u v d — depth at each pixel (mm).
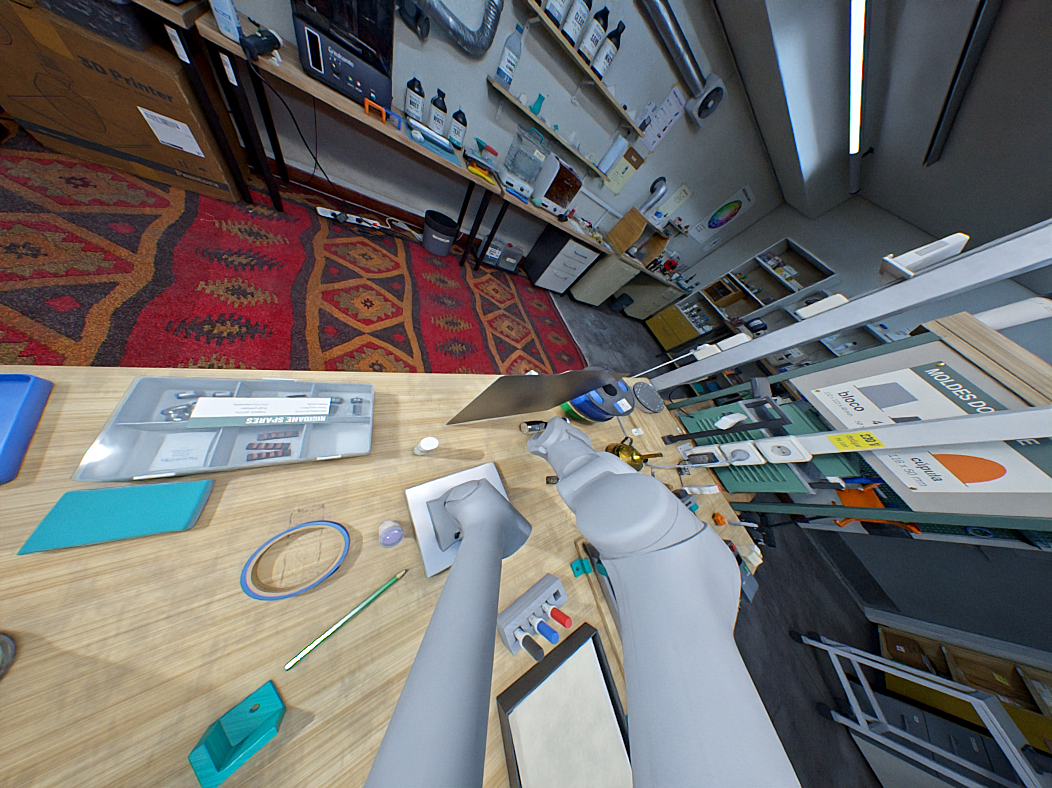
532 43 1246
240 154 1315
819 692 1478
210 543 254
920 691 1689
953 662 1844
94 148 984
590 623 399
